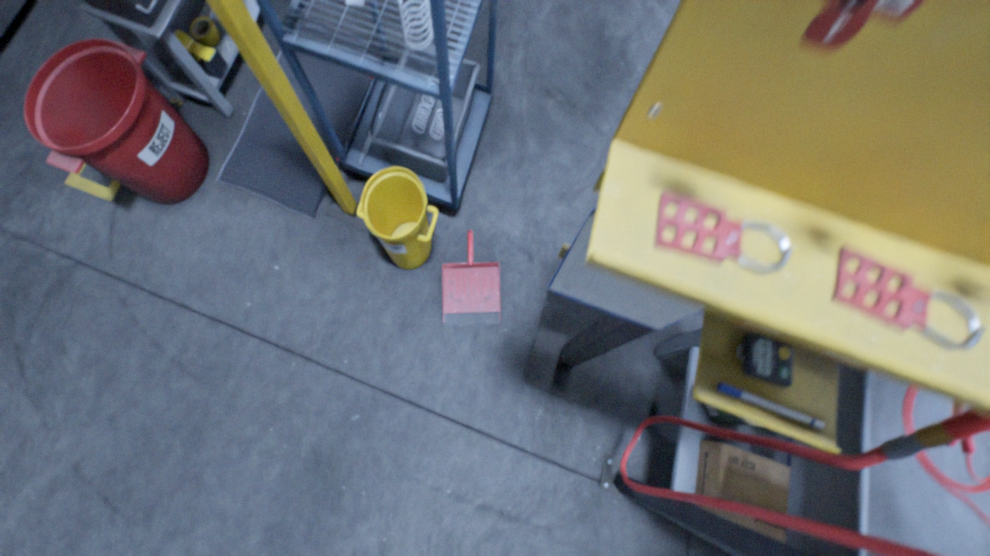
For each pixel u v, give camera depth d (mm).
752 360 586
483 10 1945
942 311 320
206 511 1399
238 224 1665
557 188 1711
